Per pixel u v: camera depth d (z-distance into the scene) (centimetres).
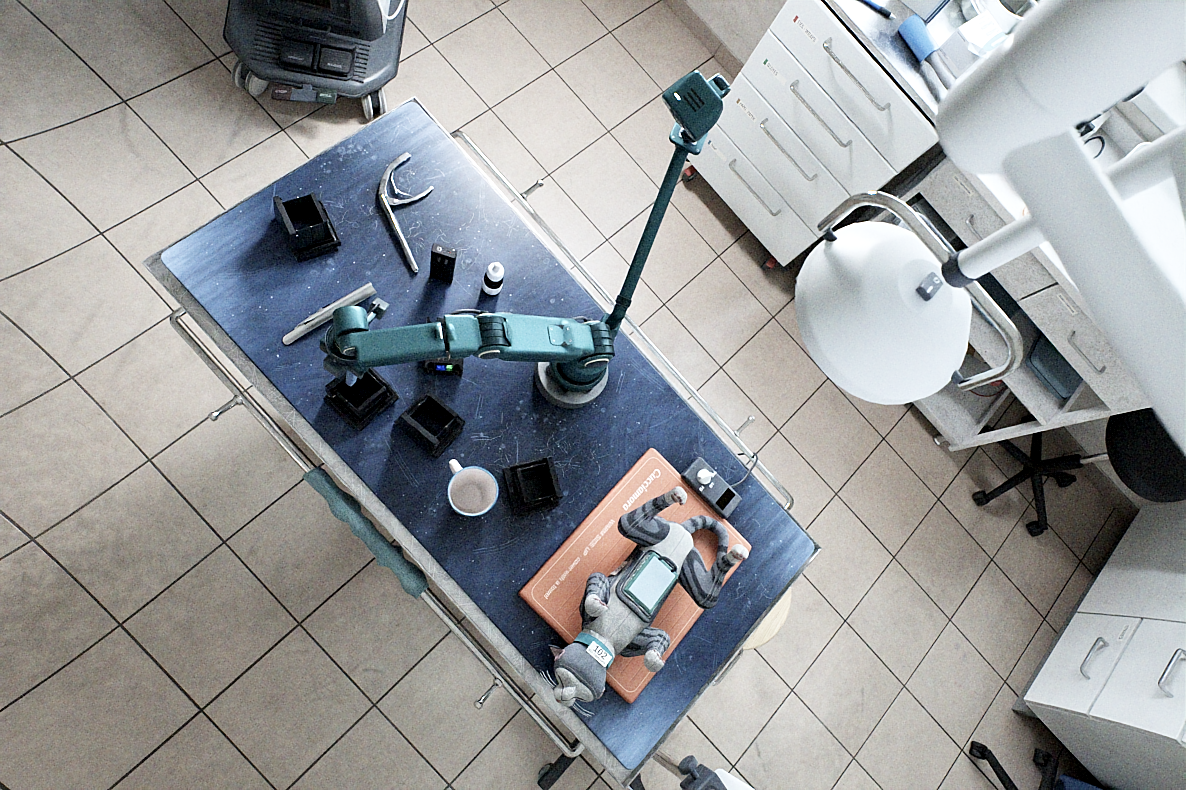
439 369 131.7
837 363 64.7
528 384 139.0
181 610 179.0
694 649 136.4
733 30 254.7
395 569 128.1
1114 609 233.2
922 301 63.0
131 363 188.6
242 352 131.1
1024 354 214.4
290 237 124.3
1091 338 180.9
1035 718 242.0
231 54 215.7
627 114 251.3
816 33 173.6
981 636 243.4
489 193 146.1
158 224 198.5
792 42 180.1
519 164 234.7
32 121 196.2
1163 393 30.1
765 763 212.2
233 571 184.3
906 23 164.6
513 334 107.1
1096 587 246.5
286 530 190.1
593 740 132.9
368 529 128.2
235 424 192.5
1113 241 29.5
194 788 171.6
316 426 126.3
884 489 245.8
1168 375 29.7
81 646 171.9
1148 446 209.2
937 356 63.7
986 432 256.5
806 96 188.0
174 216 200.2
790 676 220.6
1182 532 240.7
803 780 214.3
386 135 142.6
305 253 130.9
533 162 236.3
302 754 179.3
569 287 146.4
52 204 192.4
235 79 207.4
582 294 146.9
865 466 245.8
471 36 240.6
